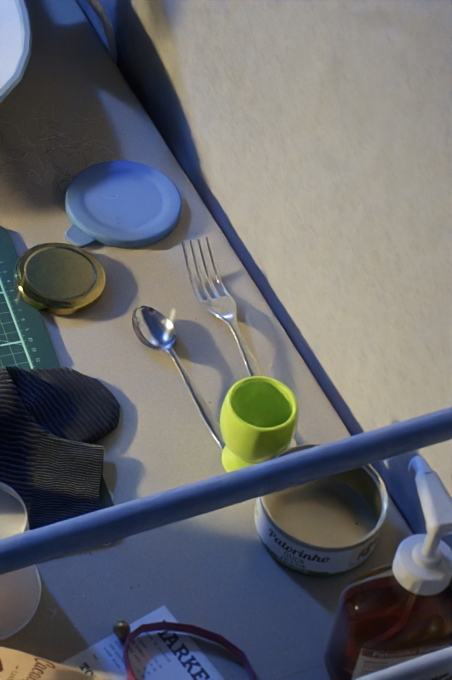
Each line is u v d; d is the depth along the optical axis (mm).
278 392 1176
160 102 1452
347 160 1160
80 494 1167
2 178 1385
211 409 1235
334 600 1131
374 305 1174
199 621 1115
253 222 1331
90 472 1180
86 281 1299
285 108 1230
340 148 1165
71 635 1102
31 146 1413
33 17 1527
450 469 1129
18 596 1079
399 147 1089
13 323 1275
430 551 1001
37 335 1268
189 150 1418
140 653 1096
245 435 1146
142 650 1097
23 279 1292
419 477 994
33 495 1164
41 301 1281
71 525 719
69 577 1132
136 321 1280
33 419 1200
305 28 1171
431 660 936
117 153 1413
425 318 1111
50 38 1509
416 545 1011
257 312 1302
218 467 1200
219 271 1329
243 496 740
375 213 1141
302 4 1167
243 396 1184
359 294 1191
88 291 1291
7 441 1187
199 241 1323
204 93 1360
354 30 1108
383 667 1049
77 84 1469
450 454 1124
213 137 1364
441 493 985
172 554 1149
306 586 1137
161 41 1418
